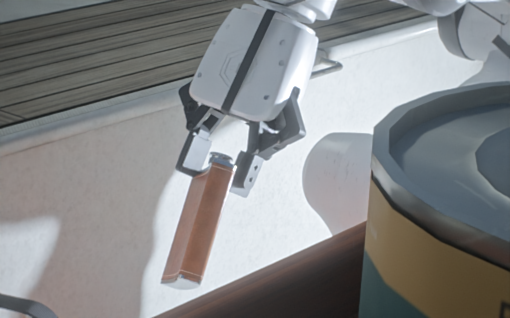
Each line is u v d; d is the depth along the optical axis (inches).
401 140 10.40
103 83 60.55
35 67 62.69
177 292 64.40
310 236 72.61
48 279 56.89
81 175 56.96
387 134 10.00
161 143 60.68
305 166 59.55
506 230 8.66
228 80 49.44
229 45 49.86
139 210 60.61
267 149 48.80
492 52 65.00
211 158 49.85
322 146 59.35
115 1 77.56
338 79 70.94
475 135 10.63
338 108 71.64
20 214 54.58
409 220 8.90
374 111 74.65
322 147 59.31
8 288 55.05
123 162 58.92
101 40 68.12
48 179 55.40
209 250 47.43
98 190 58.06
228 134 64.50
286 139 48.51
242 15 50.01
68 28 70.20
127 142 58.80
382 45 72.87
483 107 11.42
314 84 69.27
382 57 73.92
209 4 77.51
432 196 8.75
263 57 48.91
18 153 53.63
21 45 66.33
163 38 69.12
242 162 48.92
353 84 72.24
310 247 12.16
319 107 70.17
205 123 51.18
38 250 55.96
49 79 60.84
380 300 9.37
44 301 57.02
